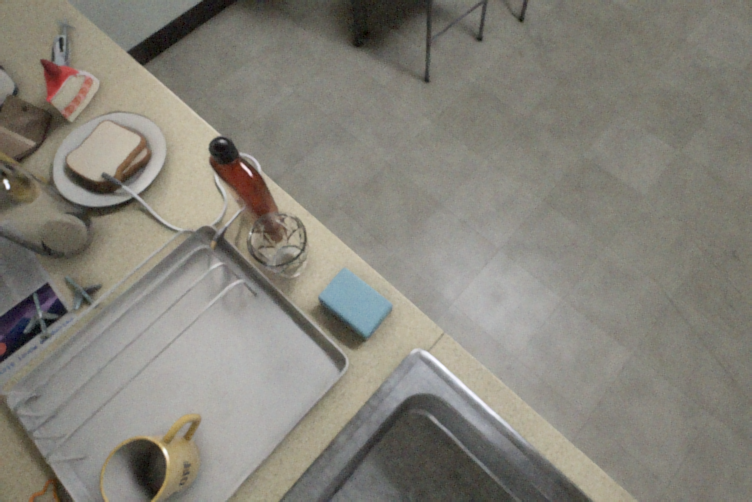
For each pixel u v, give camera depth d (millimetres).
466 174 1777
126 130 729
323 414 589
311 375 605
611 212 1700
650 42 2024
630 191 1733
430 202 1732
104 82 815
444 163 1799
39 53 846
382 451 724
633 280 1594
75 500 536
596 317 1546
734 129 1834
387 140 1847
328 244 683
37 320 642
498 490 700
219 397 596
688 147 1805
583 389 1456
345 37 2073
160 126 775
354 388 601
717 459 1370
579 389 1456
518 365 1489
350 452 568
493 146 1825
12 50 850
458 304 1573
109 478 486
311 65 2011
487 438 571
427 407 708
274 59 2029
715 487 1341
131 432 581
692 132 1832
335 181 1776
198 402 594
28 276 672
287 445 575
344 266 668
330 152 1830
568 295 1578
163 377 607
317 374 605
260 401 593
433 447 725
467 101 1916
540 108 1894
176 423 508
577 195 1731
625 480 1353
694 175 1754
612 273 1606
